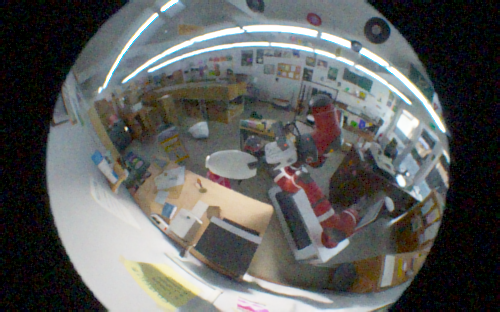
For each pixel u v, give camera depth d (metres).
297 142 0.379
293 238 1.208
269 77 3.920
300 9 0.569
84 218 0.066
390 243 0.837
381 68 1.006
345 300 0.240
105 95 2.606
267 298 0.324
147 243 0.286
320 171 2.148
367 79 2.085
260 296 0.334
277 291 0.493
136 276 0.092
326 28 0.873
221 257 0.428
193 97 3.094
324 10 0.396
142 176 0.941
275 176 0.838
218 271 0.502
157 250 0.301
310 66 2.972
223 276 0.481
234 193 0.879
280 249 1.249
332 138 0.321
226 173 0.440
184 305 0.103
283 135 0.328
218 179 1.532
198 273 0.345
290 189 0.754
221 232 0.513
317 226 0.814
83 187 0.117
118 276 0.053
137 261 0.142
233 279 0.502
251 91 4.261
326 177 2.042
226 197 0.853
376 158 0.926
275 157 0.383
